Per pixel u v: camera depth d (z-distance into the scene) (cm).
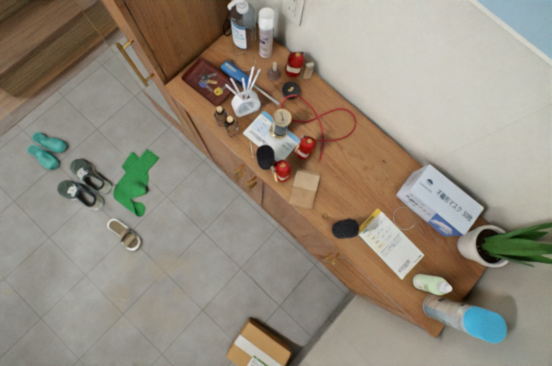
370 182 93.3
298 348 166.5
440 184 84.7
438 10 56.4
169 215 176.2
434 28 59.6
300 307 170.6
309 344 163.0
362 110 98.1
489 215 91.9
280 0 86.2
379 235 90.1
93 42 194.4
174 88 95.5
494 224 93.5
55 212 172.9
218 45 99.3
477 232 82.5
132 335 163.0
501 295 81.1
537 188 71.1
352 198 92.0
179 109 111.3
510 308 75.6
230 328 166.4
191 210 177.5
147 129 185.4
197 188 180.2
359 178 93.3
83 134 182.5
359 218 90.9
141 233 173.4
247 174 111.9
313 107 97.0
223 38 99.9
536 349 62.7
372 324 125.6
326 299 172.2
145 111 187.5
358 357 115.5
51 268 167.1
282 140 94.2
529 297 73.5
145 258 170.9
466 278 89.3
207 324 166.2
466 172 84.7
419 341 94.0
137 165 179.9
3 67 166.8
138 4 67.9
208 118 94.3
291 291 172.0
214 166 183.3
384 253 89.2
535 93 55.1
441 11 56.1
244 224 177.7
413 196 85.0
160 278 169.3
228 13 95.2
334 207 91.1
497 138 68.5
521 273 81.2
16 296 163.4
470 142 75.2
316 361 142.4
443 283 76.2
